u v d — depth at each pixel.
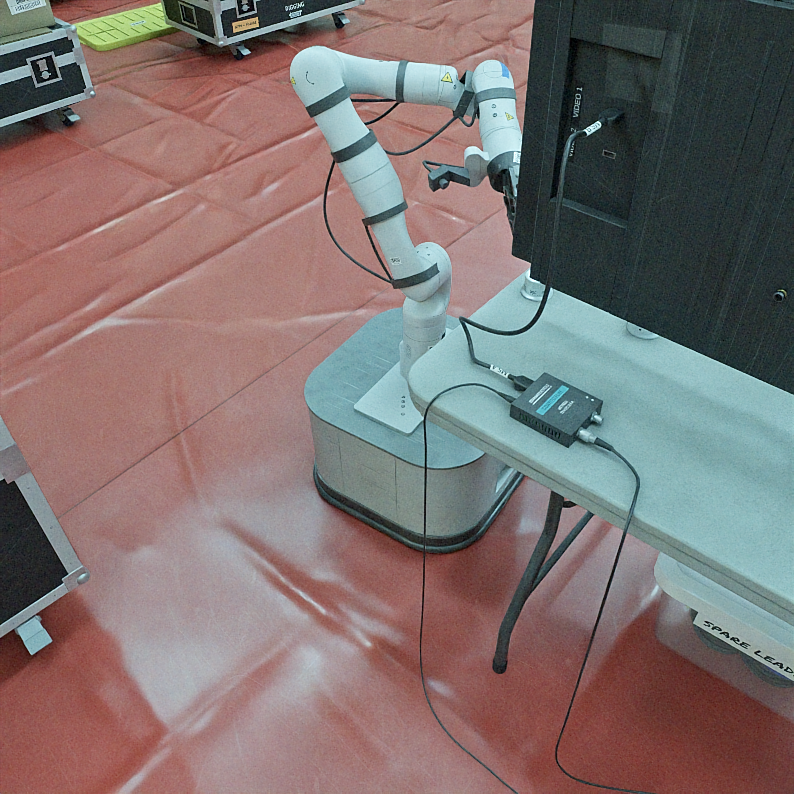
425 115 3.492
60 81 3.338
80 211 2.931
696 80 0.759
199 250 2.698
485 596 1.646
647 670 1.512
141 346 2.310
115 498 1.875
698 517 0.884
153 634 1.600
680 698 1.468
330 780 1.375
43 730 1.454
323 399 1.682
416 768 1.387
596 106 0.867
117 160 3.245
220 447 1.992
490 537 1.760
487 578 1.679
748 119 0.744
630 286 0.951
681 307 0.917
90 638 1.597
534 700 1.474
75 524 1.819
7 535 1.339
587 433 0.961
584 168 0.923
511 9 4.611
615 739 1.414
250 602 1.651
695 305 0.902
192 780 1.381
